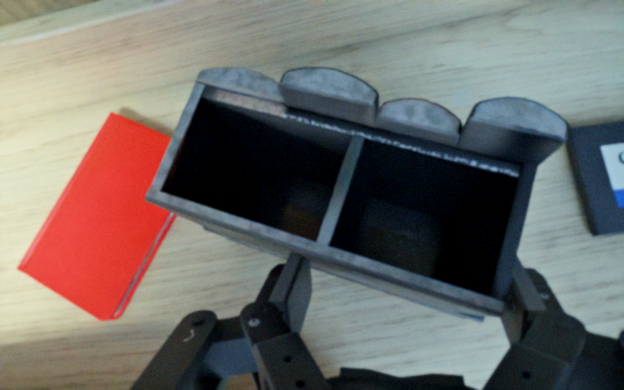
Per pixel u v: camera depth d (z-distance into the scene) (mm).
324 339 282
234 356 134
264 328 128
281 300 143
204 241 315
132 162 326
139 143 330
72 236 318
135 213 314
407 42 331
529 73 308
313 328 285
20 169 359
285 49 330
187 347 123
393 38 334
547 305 133
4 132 372
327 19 303
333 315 285
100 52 300
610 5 312
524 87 306
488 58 316
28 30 279
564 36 311
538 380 94
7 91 328
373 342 277
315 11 293
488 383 95
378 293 284
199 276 308
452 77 317
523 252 276
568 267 269
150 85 350
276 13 289
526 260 275
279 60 344
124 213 316
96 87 341
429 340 272
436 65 322
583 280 266
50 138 362
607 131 273
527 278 141
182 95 352
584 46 307
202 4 271
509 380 95
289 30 308
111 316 297
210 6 273
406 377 108
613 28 306
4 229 345
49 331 316
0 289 332
